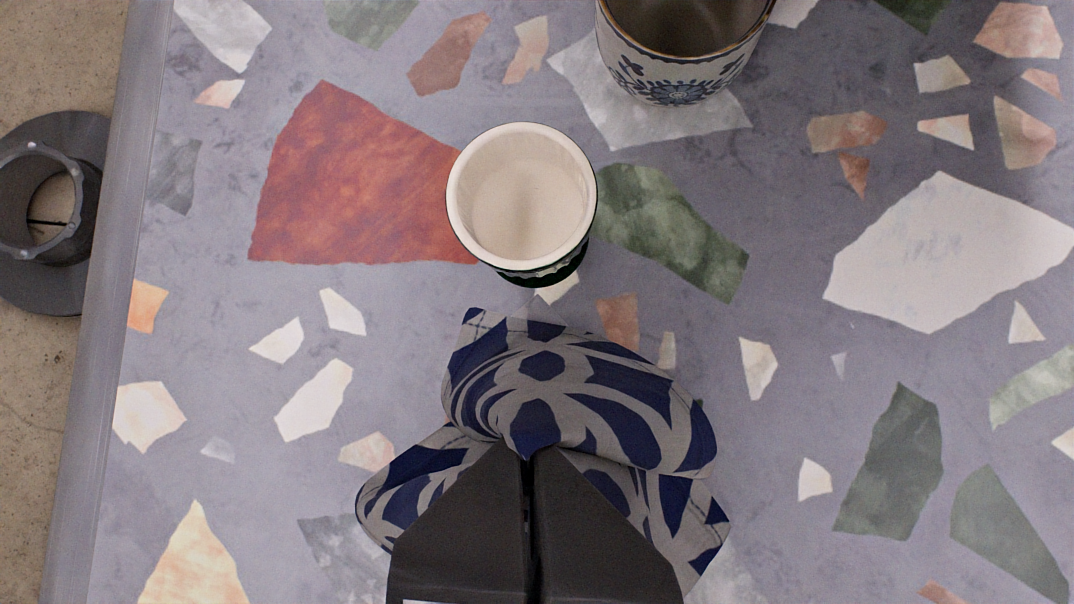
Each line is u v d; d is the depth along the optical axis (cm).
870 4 34.1
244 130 35.6
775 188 33.7
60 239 119.9
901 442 32.3
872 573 31.9
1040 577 31.4
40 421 128.9
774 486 32.5
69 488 34.8
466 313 34.0
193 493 34.2
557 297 33.9
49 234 131.8
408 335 34.2
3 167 122.5
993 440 32.1
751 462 32.7
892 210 33.2
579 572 16.0
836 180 33.5
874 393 32.6
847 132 33.7
